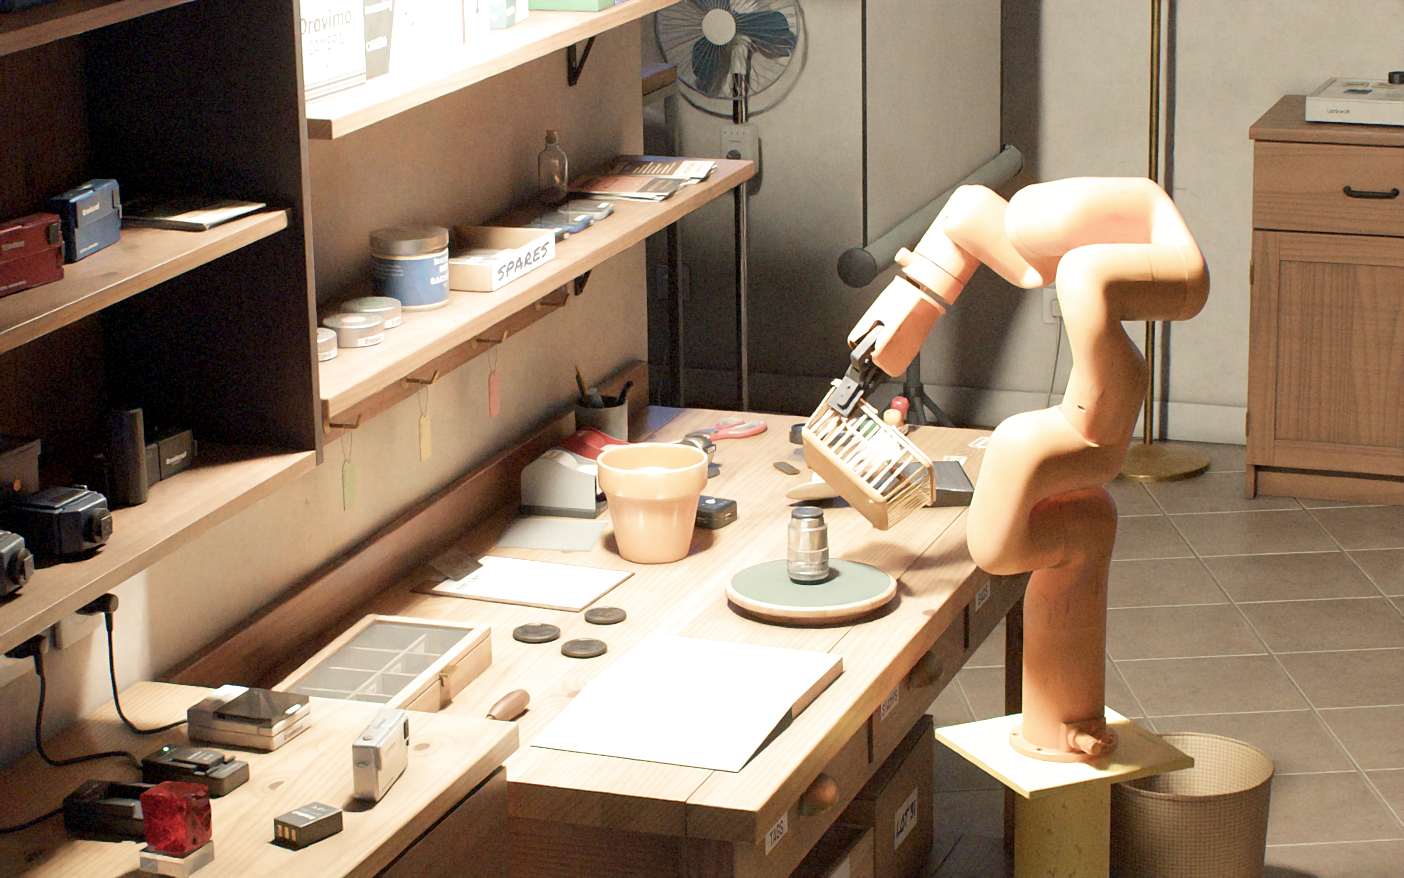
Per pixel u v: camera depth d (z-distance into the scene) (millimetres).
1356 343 6949
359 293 3952
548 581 4109
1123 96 7441
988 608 4392
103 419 3423
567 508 4388
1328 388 6995
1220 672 6061
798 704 3640
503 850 3401
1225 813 4688
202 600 3686
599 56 4704
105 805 3121
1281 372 7022
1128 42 7404
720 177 4617
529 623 3941
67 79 3302
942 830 5353
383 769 3205
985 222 3862
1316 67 7272
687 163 4660
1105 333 3516
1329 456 7026
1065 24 7443
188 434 3291
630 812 3426
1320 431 7026
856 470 4363
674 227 6868
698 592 4068
